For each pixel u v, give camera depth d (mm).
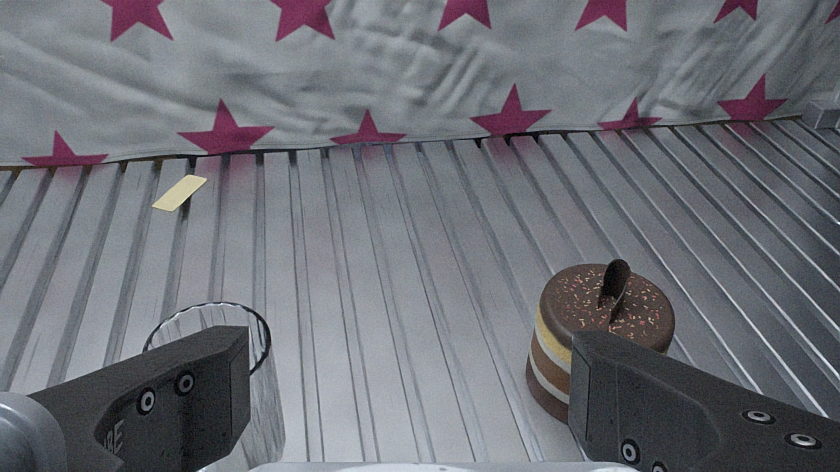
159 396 130
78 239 560
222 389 146
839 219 630
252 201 615
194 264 540
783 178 694
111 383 124
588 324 397
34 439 84
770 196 668
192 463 141
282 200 618
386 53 652
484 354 474
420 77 672
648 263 565
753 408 118
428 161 687
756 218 626
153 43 602
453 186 649
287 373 453
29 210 593
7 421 84
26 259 536
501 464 72
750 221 621
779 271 569
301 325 506
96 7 572
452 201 628
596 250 576
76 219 582
